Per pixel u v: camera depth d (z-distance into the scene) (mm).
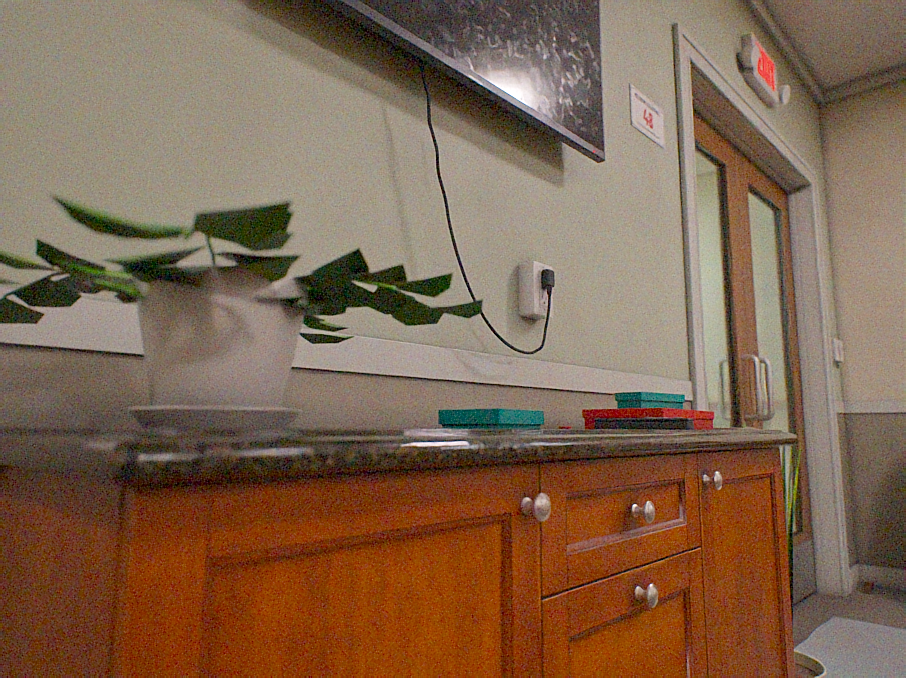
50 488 526
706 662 1008
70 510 486
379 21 1023
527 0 1351
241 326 523
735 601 1137
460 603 627
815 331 3250
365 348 1038
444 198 1150
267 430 476
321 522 510
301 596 499
